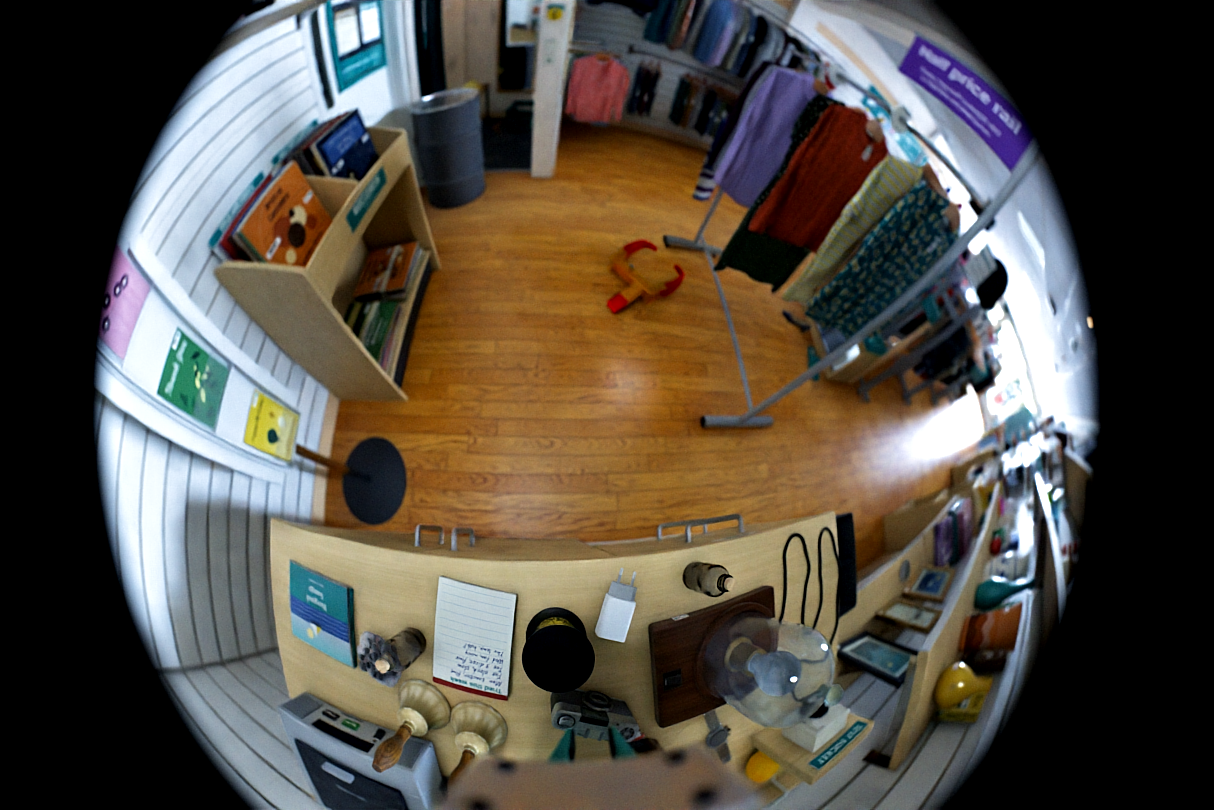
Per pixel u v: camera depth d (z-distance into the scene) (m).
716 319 1.701
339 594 0.261
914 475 1.700
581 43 1.470
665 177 2.258
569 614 0.330
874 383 1.619
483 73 1.818
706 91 1.929
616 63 1.477
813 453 1.512
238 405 0.305
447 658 0.271
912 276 0.489
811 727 0.205
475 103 1.167
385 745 0.127
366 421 1.143
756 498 1.350
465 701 0.258
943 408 2.359
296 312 0.563
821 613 0.371
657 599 0.355
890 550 1.320
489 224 1.679
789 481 1.417
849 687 0.404
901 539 1.240
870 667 0.307
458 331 1.382
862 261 0.512
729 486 1.349
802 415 1.590
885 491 1.549
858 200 0.449
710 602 0.362
